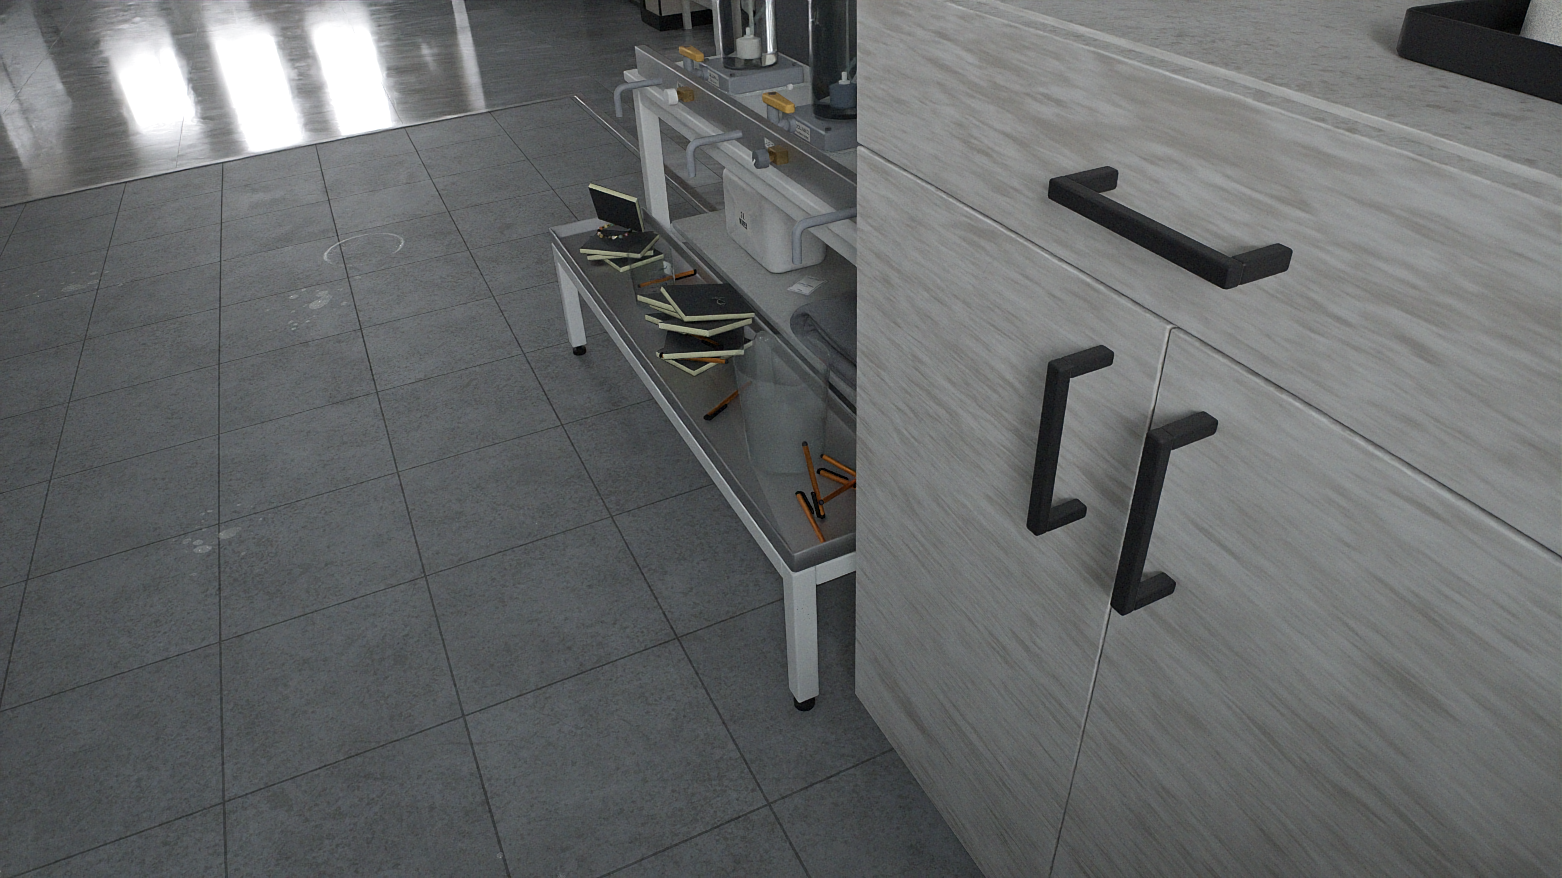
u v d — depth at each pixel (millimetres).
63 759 1226
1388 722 468
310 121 3509
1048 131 576
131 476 1738
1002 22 585
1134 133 514
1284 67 474
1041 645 750
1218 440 522
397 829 1135
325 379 1990
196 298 2335
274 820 1148
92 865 1100
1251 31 535
